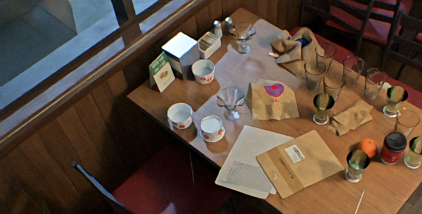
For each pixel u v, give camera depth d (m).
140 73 2.211
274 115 2.020
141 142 2.527
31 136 1.916
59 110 1.941
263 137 1.980
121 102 2.223
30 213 2.170
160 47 2.216
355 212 1.790
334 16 2.518
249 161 1.920
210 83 2.144
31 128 1.874
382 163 1.903
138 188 2.161
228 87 2.130
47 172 2.105
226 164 1.915
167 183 2.171
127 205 2.119
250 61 2.210
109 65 2.025
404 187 1.844
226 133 1.997
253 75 2.164
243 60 2.215
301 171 1.882
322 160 1.909
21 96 1.864
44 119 1.899
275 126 2.010
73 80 1.930
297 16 3.075
